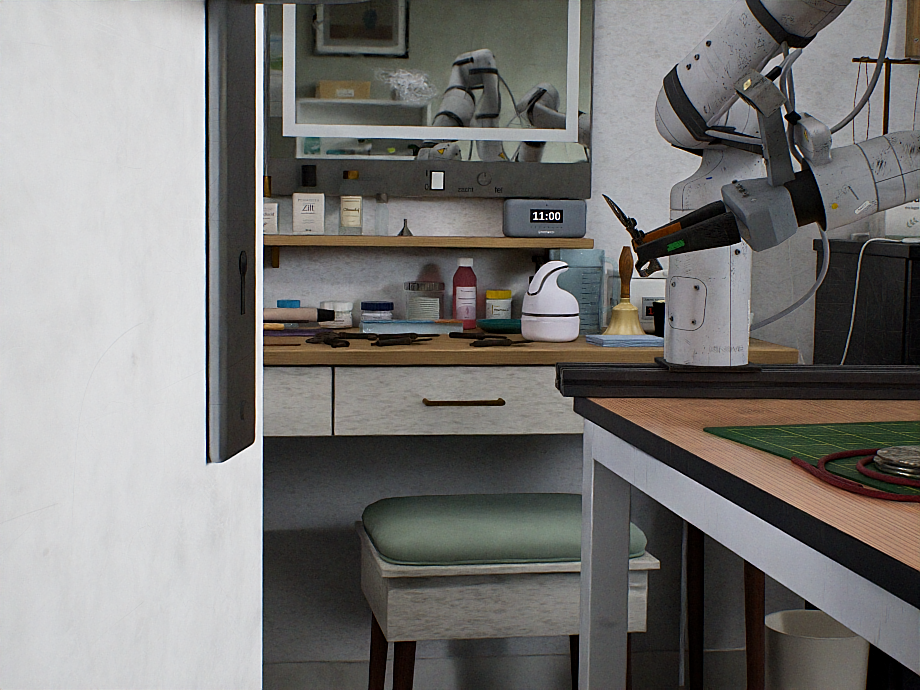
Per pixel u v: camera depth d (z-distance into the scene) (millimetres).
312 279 2819
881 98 2946
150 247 439
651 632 2978
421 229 2840
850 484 1143
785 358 2479
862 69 2935
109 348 406
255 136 528
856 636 2595
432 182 2792
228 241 496
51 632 370
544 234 2779
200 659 501
